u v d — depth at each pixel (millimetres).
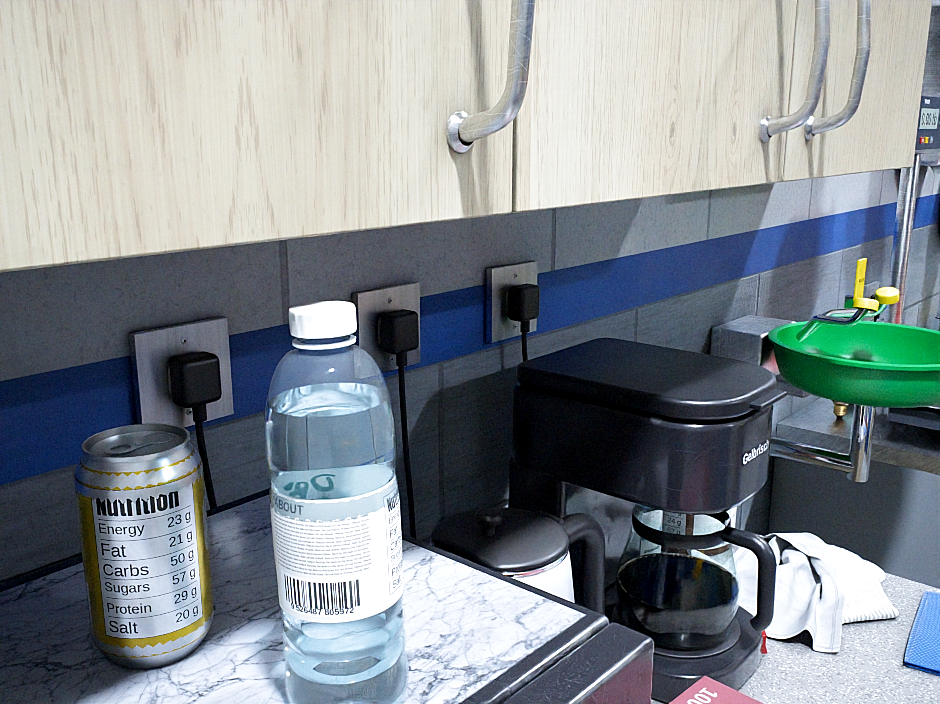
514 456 977
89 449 495
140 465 472
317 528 423
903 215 1748
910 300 2324
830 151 866
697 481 851
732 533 916
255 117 379
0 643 525
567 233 1137
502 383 1085
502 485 1118
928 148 1707
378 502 432
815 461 1460
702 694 721
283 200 397
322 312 417
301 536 427
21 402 657
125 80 335
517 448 971
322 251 846
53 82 316
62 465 688
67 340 676
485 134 461
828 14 701
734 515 1236
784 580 1092
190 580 498
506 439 1109
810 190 1709
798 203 1676
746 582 1114
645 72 600
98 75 327
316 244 839
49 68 314
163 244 357
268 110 384
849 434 1701
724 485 859
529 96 513
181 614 496
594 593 878
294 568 433
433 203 468
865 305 1317
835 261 1869
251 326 799
